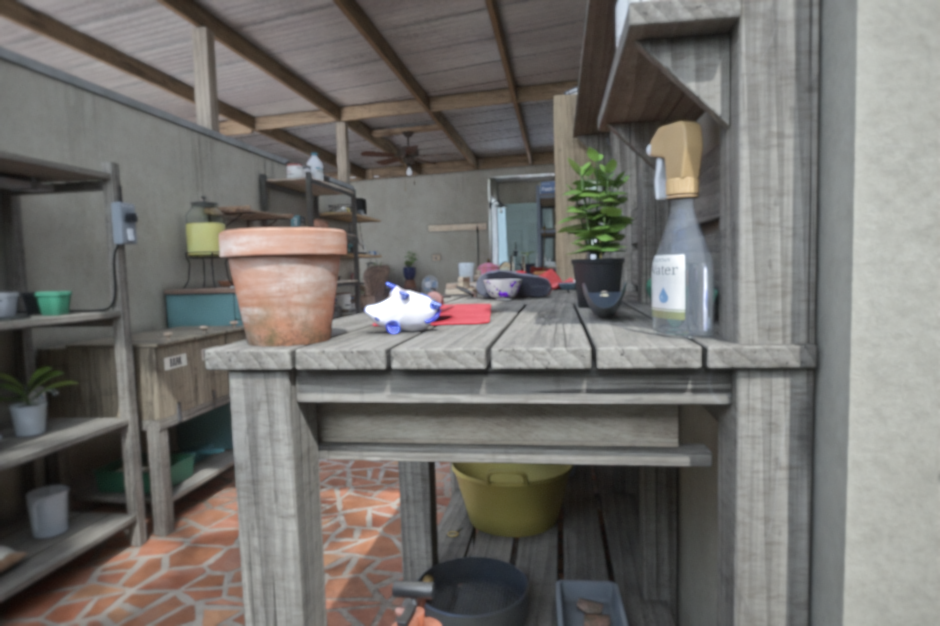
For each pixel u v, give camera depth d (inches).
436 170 344.67
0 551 66.21
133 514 82.47
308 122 219.41
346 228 217.76
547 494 60.57
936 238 18.66
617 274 42.98
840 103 19.69
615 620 45.73
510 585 51.06
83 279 96.27
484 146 309.36
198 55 132.99
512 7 144.09
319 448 27.82
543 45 170.00
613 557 56.31
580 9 147.63
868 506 19.61
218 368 24.72
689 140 23.78
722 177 23.70
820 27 21.05
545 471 69.81
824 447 21.34
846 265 19.50
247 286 24.94
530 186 395.32
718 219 33.22
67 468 89.14
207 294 114.70
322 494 100.86
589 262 42.54
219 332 99.52
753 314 21.88
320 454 27.84
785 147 21.25
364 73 183.06
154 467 85.36
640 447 26.28
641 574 49.86
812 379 21.78
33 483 84.41
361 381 24.89
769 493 22.32
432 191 347.57
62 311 72.71
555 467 68.71
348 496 99.65
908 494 19.40
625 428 26.37
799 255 21.48
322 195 186.76
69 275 93.49
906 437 19.27
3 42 142.96
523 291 60.07
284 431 24.94
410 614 30.63
